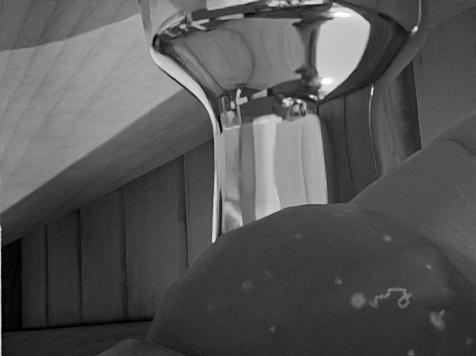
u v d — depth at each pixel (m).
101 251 0.715
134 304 0.638
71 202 0.561
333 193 0.158
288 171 0.158
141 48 0.252
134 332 0.515
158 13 0.163
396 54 0.170
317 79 0.161
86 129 0.351
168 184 0.586
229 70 0.161
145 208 0.625
